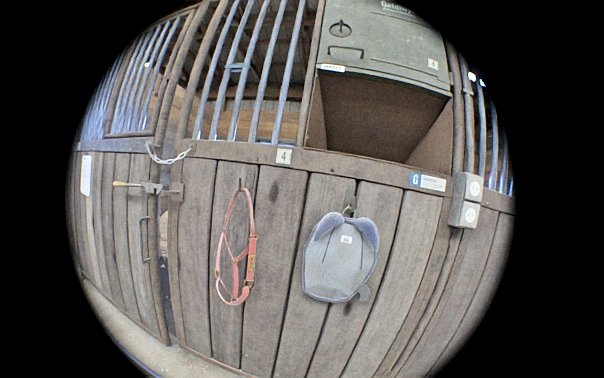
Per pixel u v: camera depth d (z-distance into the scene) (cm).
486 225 47.1
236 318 69.7
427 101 53.5
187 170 67.9
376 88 57.1
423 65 47.1
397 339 56.6
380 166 53.9
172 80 60.3
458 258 50.2
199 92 446.8
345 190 57.3
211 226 69.0
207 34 61.7
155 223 68.5
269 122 416.0
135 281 74.3
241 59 357.7
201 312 73.2
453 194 48.7
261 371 70.6
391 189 54.5
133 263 73.1
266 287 65.2
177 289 74.4
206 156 65.1
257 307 66.8
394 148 71.9
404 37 46.9
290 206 61.0
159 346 75.3
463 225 43.8
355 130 71.7
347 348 61.4
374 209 56.0
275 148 59.9
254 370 71.4
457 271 50.4
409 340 57.3
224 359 74.6
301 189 59.8
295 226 61.2
